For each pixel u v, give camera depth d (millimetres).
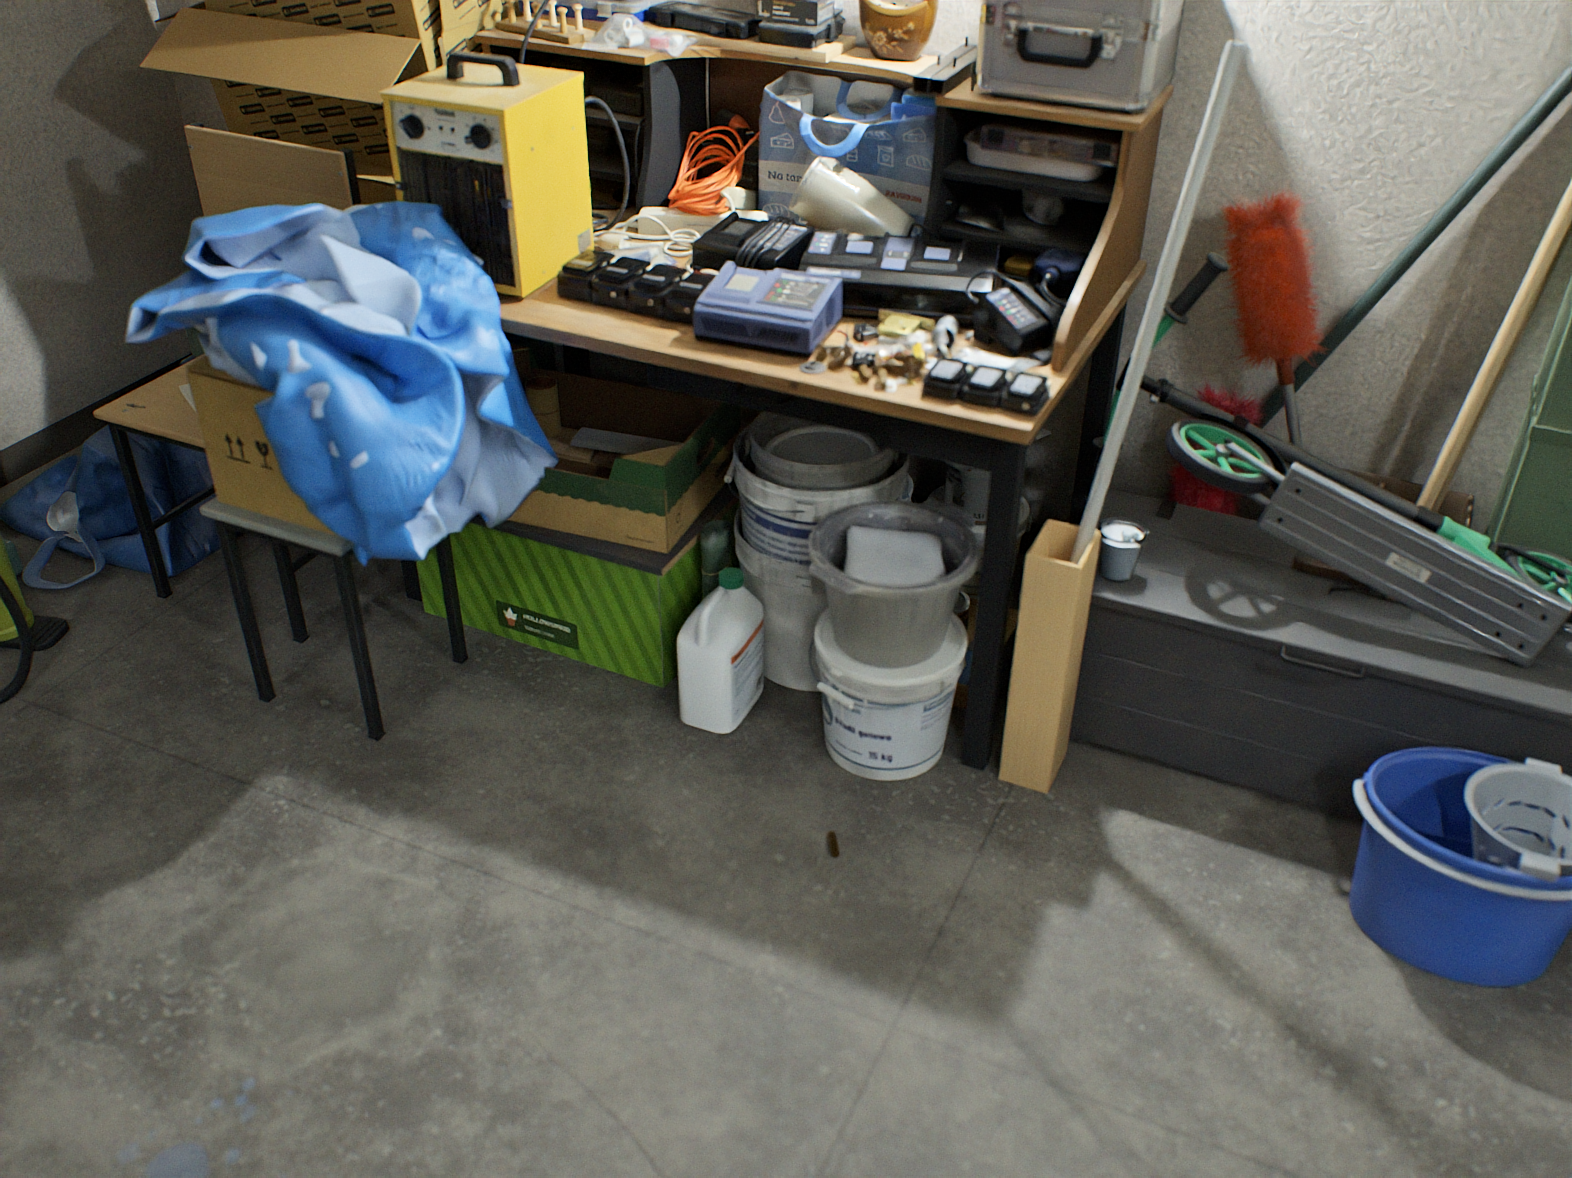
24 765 2635
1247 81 2567
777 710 2799
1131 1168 1971
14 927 2308
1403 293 2641
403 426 2280
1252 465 2435
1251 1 2497
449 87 2484
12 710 2767
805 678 2828
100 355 3649
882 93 2833
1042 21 2408
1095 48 2381
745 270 2516
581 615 2848
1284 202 2527
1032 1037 2153
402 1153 1975
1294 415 2714
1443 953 2230
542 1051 2120
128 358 3732
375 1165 1959
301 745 2692
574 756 2676
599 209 2995
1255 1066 2115
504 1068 2094
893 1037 2150
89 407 3656
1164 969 2267
